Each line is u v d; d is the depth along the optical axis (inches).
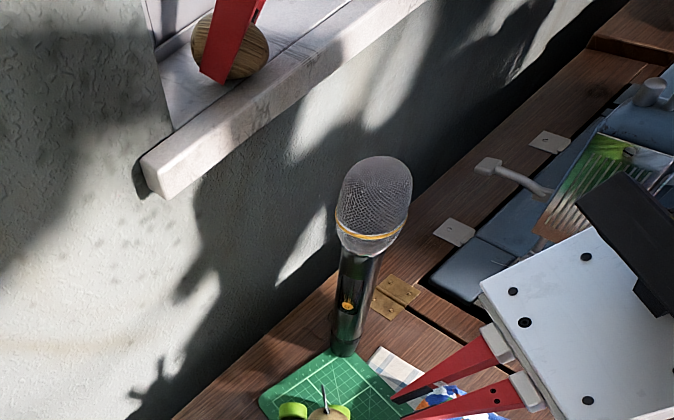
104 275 15.57
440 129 26.07
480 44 22.91
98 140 12.24
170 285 18.40
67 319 15.72
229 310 22.97
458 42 21.38
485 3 20.80
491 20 22.13
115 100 11.84
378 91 19.54
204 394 21.28
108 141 12.45
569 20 28.59
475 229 22.71
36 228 12.67
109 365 19.08
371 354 20.42
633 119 13.21
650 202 9.66
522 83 30.00
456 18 20.00
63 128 11.39
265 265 22.52
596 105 24.58
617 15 26.55
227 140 13.78
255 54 13.14
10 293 13.46
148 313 18.60
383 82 19.37
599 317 11.75
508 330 13.61
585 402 11.49
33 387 16.77
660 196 20.80
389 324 20.94
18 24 9.39
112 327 17.63
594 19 31.41
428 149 26.70
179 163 13.09
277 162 17.99
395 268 22.33
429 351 19.89
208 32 12.15
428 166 28.29
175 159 12.98
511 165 23.86
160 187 13.38
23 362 15.62
